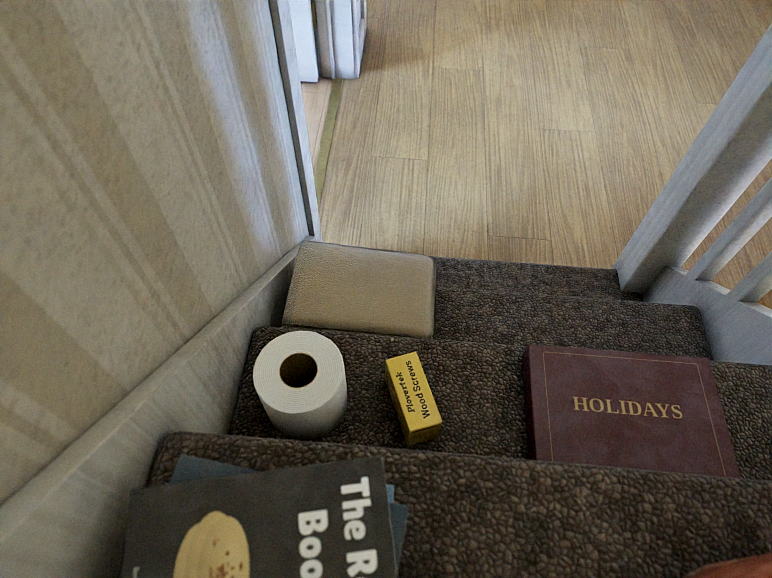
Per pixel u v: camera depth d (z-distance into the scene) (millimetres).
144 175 484
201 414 610
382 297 890
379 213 1693
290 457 489
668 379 712
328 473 419
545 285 1318
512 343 1007
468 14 2272
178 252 568
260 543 392
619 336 1018
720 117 946
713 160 957
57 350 380
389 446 699
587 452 659
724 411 732
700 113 1963
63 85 366
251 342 779
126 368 477
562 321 1033
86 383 418
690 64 2113
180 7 533
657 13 2293
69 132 375
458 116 1937
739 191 1009
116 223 443
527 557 450
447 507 469
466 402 732
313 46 1892
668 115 1955
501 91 2014
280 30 871
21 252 337
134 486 463
